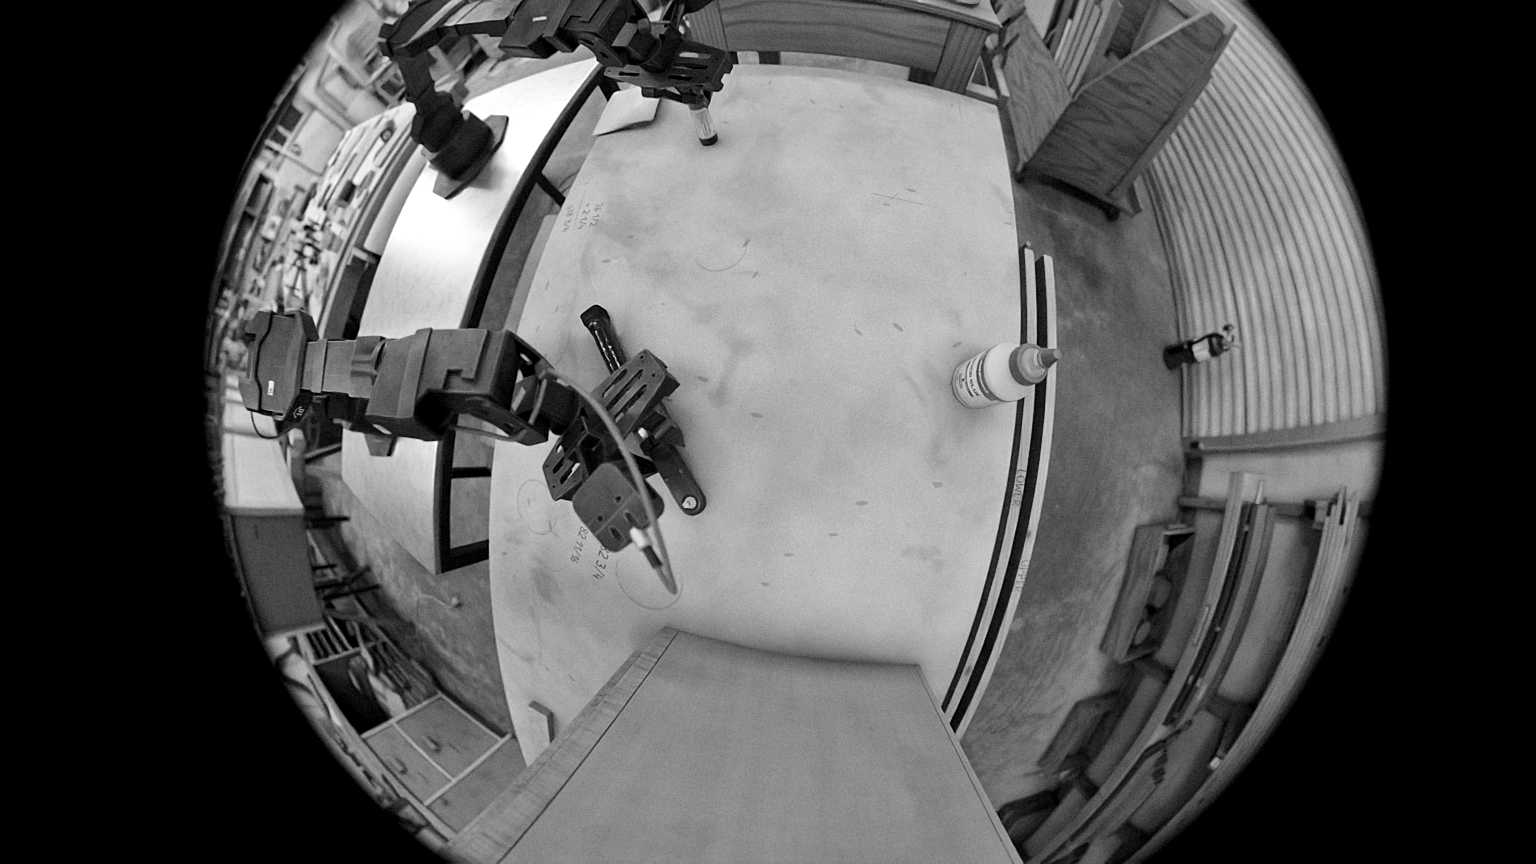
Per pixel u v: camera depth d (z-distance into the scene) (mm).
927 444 383
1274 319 520
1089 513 1024
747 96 464
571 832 61
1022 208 1199
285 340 91
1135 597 858
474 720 829
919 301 406
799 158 440
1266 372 575
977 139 443
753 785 149
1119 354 1103
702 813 113
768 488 382
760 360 402
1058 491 1044
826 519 376
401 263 414
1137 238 1177
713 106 463
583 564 373
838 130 447
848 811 127
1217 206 758
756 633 358
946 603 356
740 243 423
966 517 370
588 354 410
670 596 366
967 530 368
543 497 386
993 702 925
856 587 363
